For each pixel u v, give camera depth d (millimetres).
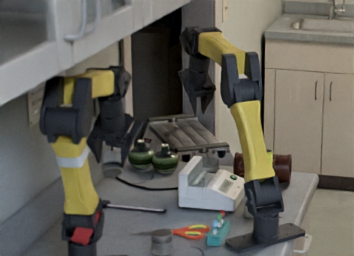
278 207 2126
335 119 4737
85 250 1918
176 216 2255
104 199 2346
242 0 4167
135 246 2077
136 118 4942
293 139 4804
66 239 1922
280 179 2471
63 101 1821
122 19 1666
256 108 2141
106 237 2119
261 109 4842
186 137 3331
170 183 2476
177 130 3410
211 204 2285
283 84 4722
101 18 1578
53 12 1374
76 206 1891
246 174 2121
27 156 2047
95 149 2146
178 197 2378
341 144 4773
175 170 2577
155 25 4777
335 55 4635
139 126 2177
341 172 4819
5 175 1947
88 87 1791
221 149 3210
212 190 2274
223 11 3790
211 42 2240
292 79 4707
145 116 4930
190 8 3632
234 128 4205
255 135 2122
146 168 2585
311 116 4751
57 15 1380
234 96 2126
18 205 2021
